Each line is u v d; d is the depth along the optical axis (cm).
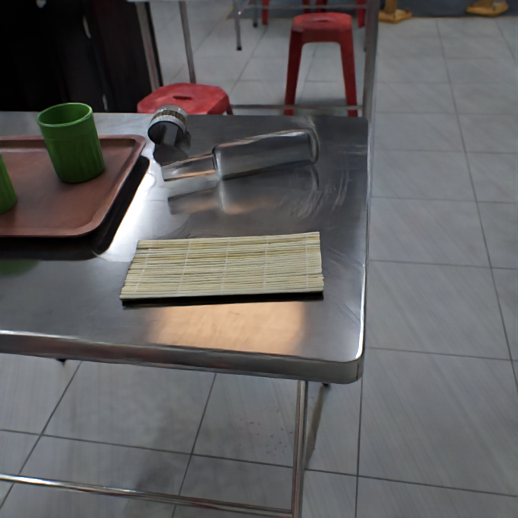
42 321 64.3
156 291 65.6
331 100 293.5
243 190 84.4
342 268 68.7
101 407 146.3
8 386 153.6
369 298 173.1
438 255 187.6
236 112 288.3
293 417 140.4
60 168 86.7
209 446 135.3
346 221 76.5
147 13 250.3
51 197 85.1
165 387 150.2
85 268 71.6
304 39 246.3
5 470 133.3
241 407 143.7
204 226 77.5
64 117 88.9
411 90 297.8
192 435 138.1
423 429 135.6
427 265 183.9
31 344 63.4
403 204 212.8
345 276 67.5
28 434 140.9
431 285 176.1
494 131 255.6
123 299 65.6
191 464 131.8
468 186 220.3
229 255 70.7
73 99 252.3
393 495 123.0
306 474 128.1
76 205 82.9
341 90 303.2
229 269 68.5
